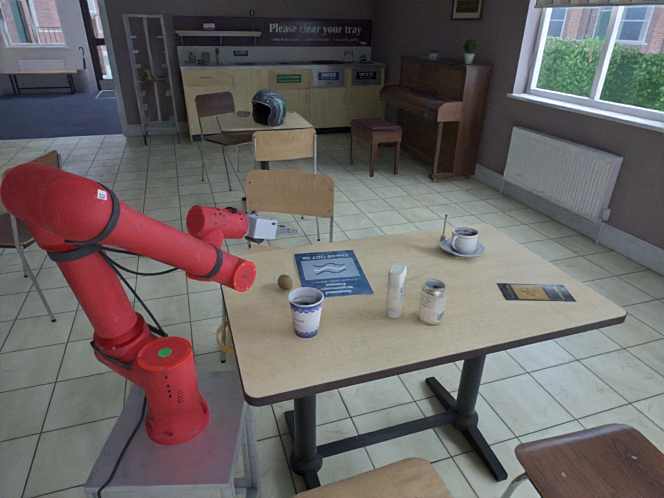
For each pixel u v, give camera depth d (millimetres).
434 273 1482
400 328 1212
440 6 5057
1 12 9056
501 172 4460
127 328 1025
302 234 3505
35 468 1655
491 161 4582
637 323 2526
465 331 1205
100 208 771
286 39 6387
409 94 4954
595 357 2261
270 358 1096
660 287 2880
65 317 2488
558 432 1840
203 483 961
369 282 1424
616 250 3335
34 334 2351
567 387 2070
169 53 6045
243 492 1461
